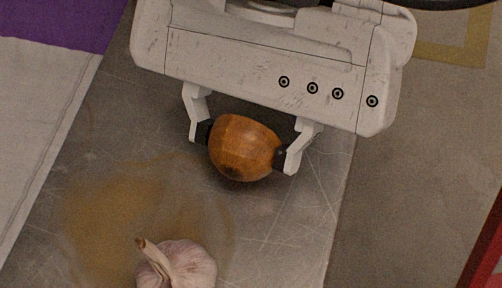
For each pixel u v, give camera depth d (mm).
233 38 548
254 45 542
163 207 588
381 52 501
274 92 539
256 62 541
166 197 592
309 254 562
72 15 691
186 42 562
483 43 1767
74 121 633
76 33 680
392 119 533
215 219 580
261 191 590
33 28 686
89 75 655
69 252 574
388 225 1550
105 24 684
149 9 566
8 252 575
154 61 577
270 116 625
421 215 1557
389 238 1536
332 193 586
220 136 559
